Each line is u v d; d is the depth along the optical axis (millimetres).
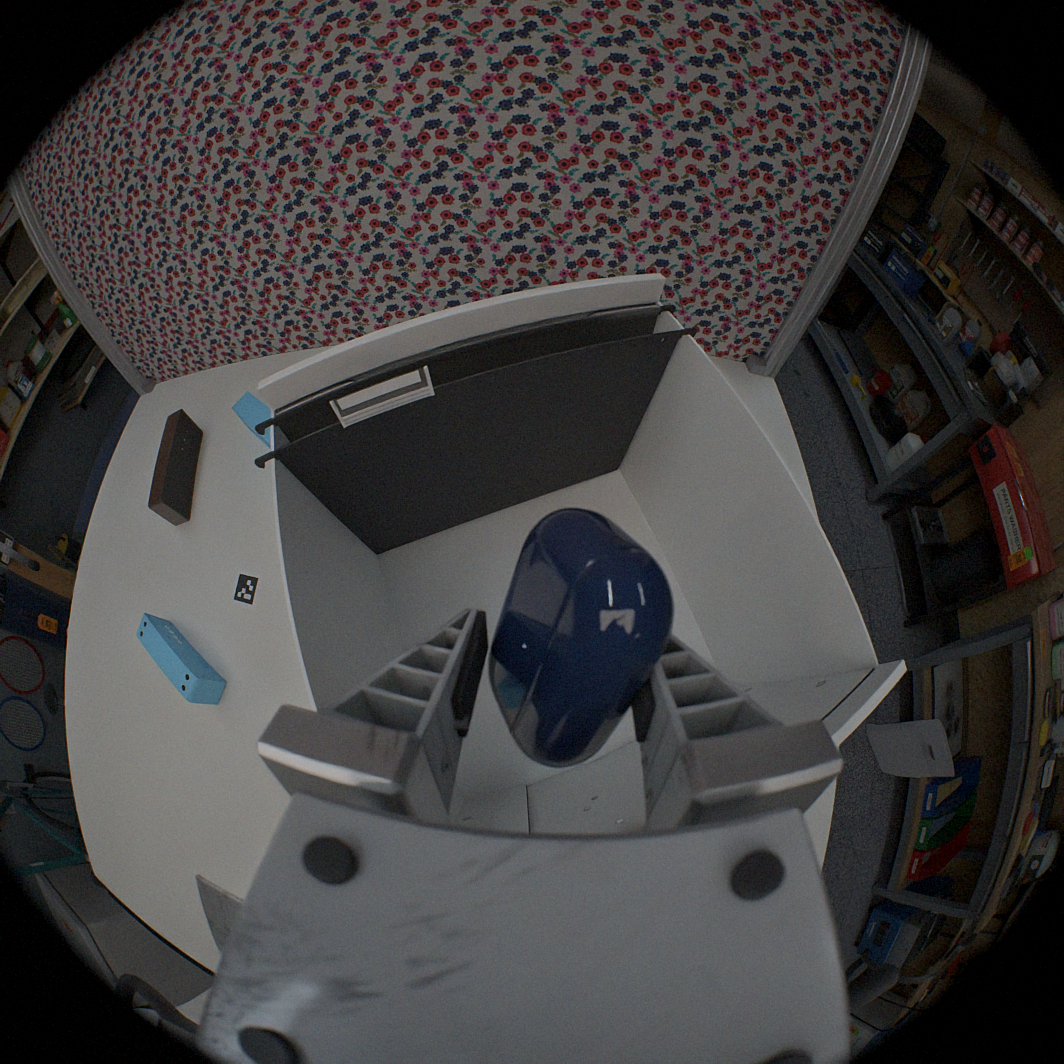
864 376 1684
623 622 66
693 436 343
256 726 382
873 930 516
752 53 129
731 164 298
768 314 522
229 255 394
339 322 578
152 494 415
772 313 517
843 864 867
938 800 725
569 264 492
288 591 203
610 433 413
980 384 858
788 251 399
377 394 234
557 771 384
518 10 129
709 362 281
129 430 566
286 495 244
